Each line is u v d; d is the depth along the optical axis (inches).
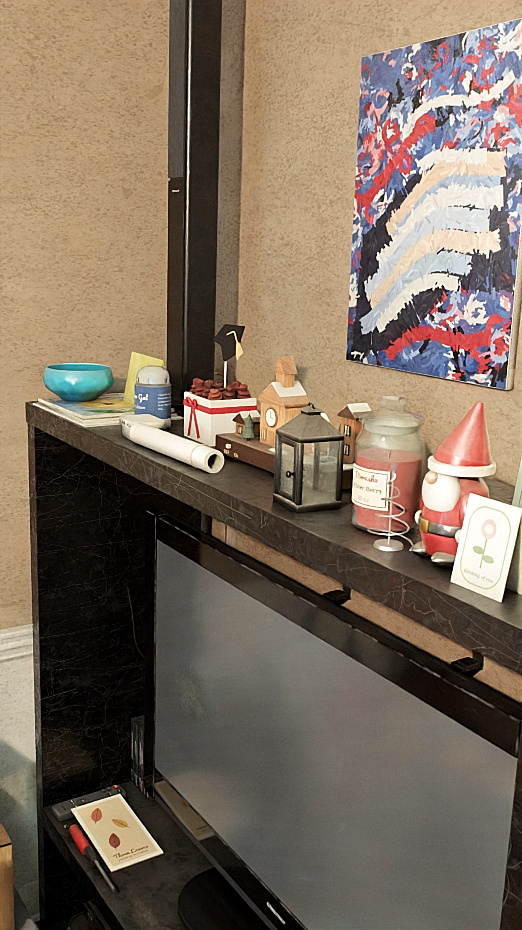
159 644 87.98
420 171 67.77
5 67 82.20
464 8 63.73
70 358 91.10
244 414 65.46
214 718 79.93
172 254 84.23
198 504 59.14
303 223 81.77
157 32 88.99
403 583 42.90
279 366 62.18
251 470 62.07
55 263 88.31
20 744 96.42
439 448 43.73
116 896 81.35
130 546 93.02
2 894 80.34
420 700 56.76
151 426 69.91
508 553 39.65
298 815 69.91
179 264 83.29
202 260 83.46
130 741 97.92
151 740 91.33
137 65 88.61
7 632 92.49
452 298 66.27
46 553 88.26
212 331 85.54
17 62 82.66
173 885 82.99
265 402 63.24
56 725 92.72
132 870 84.80
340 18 74.89
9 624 93.47
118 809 92.50
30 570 93.48
